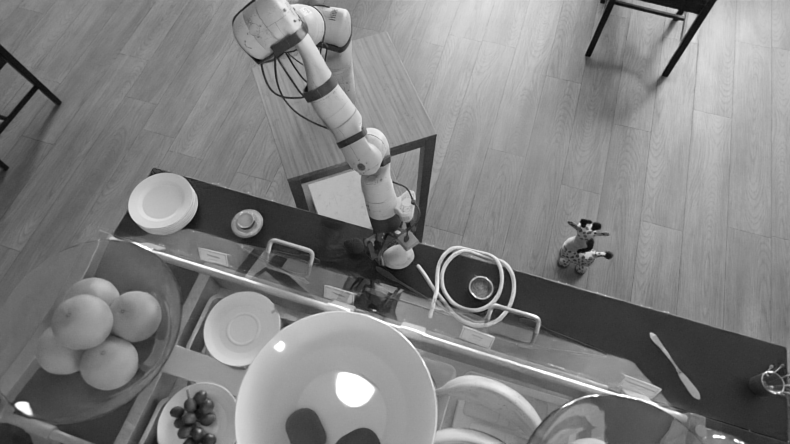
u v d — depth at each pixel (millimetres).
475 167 2528
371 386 780
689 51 2832
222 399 769
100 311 721
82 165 2561
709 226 2376
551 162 2536
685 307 2213
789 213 2400
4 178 2534
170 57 2859
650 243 2343
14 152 2599
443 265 1333
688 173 2499
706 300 2226
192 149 2594
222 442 744
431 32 2916
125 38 2925
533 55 2834
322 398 774
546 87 2737
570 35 2893
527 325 1267
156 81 2787
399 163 2544
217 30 2943
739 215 2399
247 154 2577
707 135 2593
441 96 2719
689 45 2851
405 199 1205
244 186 2498
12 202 2475
